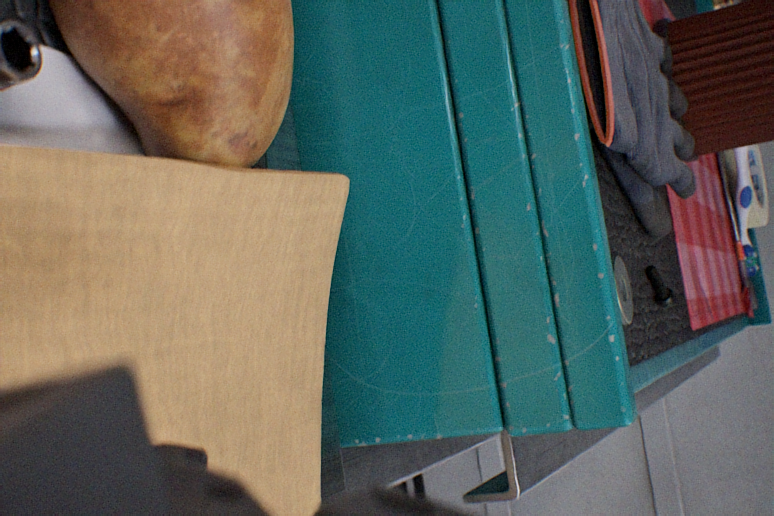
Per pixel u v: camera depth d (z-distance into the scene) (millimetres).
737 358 2028
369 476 419
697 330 601
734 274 872
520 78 333
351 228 361
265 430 278
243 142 243
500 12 337
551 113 328
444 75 347
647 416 2097
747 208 891
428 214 347
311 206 280
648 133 410
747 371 2019
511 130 334
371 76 359
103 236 221
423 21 350
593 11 358
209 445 254
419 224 349
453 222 343
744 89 609
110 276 224
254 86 236
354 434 359
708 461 2050
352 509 78
